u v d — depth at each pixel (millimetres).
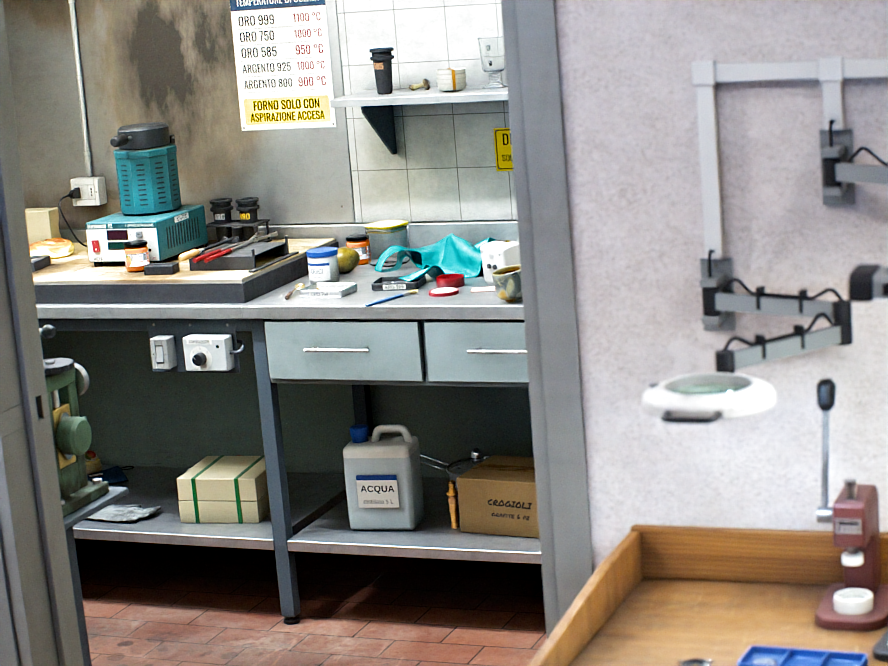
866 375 2615
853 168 2496
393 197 5605
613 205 2694
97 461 6041
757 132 2598
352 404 5807
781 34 2557
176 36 5747
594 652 2502
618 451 2770
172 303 5215
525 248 2755
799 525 2696
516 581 5494
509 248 5049
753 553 2694
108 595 5634
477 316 4870
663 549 2742
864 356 2611
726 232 2644
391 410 5764
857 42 2522
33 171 6030
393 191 5601
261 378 5155
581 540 2813
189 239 5555
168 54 5770
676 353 2707
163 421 6061
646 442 2752
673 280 2686
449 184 5533
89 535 5469
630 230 2693
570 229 2718
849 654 2380
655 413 2288
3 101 3159
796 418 2664
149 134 5472
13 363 3192
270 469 5205
